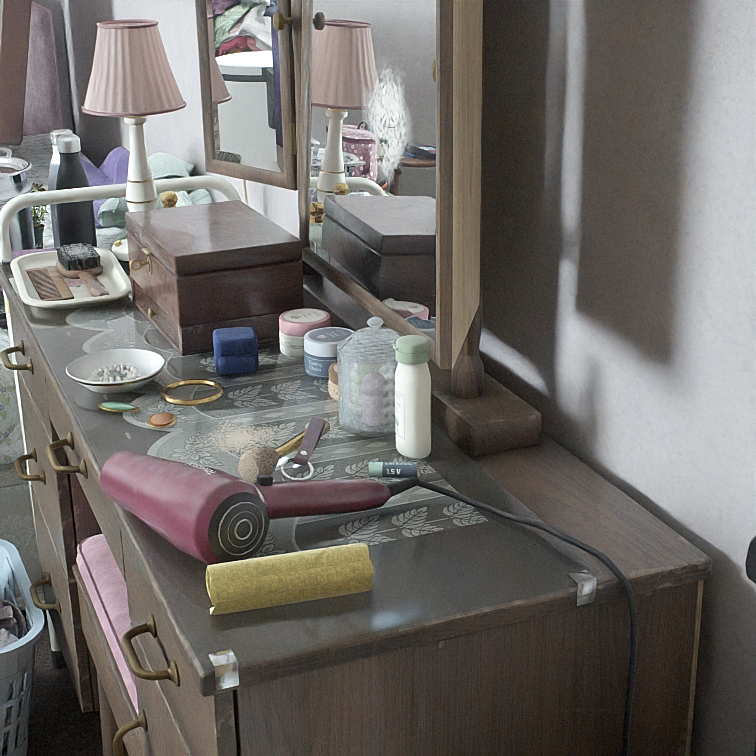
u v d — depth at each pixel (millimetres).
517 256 1454
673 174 1156
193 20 2578
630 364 1269
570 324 1366
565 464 1332
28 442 2083
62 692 2265
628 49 1192
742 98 1053
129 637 1204
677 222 1161
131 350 1585
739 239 1083
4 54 3167
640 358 1250
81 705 1928
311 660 1026
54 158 2620
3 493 2339
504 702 1128
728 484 1148
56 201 2177
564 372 1393
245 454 1280
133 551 1198
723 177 1091
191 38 2613
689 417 1189
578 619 1129
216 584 1050
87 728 2169
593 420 1351
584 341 1344
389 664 1070
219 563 1108
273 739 1052
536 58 1350
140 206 1992
